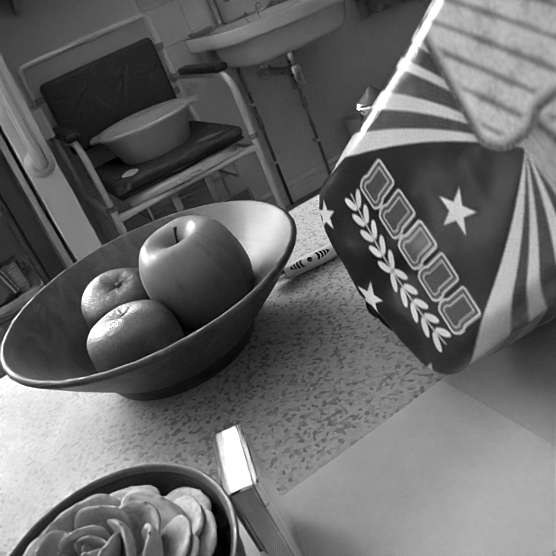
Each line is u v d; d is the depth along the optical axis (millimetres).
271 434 344
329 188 321
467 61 217
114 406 423
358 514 276
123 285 448
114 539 194
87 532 199
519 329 257
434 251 267
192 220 427
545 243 214
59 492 362
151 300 411
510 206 223
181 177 1820
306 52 2529
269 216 458
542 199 209
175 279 400
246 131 2504
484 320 254
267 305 468
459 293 261
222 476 235
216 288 407
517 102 204
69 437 409
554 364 310
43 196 1576
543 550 227
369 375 357
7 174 2116
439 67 229
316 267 493
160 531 202
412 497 273
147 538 190
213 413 378
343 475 299
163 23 2218
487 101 215
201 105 2384
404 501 273
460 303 263
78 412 432
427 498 270
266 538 239
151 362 332
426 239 269
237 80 2424
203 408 386
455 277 260
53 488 367
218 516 231
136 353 380
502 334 256
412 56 240
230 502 213
